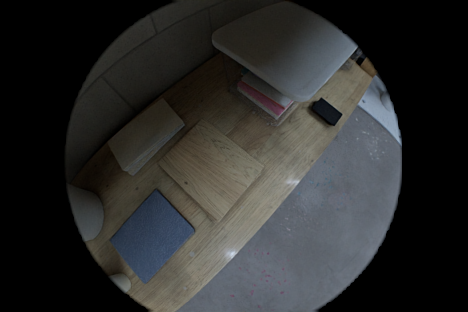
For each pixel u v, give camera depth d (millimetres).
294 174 459
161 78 507
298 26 372
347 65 595
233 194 408
